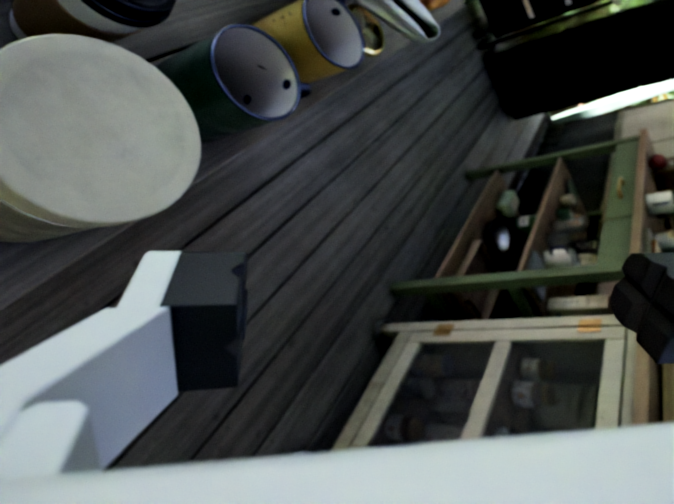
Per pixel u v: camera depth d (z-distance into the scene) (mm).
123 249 1155
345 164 1878
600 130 3679
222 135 418
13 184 228
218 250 1357
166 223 1253
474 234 2197
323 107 1846
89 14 289
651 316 95
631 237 1580
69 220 249
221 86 358
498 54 3139
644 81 2925
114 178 267
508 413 1271
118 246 1147
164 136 295
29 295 989
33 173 236
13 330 957
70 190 248
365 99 2076
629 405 1149
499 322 1581
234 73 451
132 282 70
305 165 1702
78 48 265
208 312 69
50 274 321
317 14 519
